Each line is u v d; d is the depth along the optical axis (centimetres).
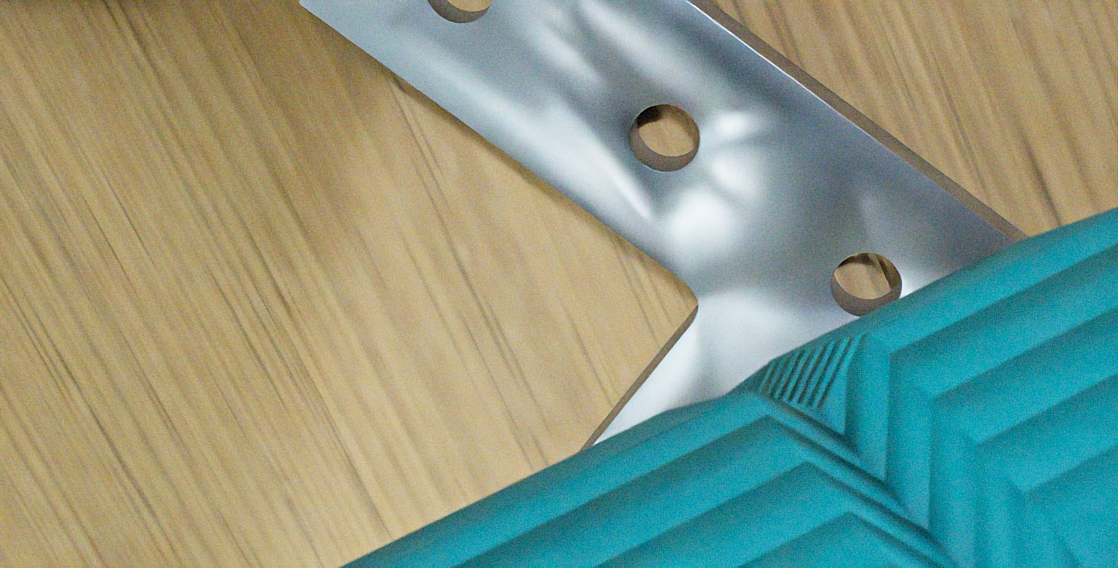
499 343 15.4
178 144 15.3
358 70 14.7
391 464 16.1
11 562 17.4
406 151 14.9
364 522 16.4
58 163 15.6
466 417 15.7
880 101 13.9
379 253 15.3
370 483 16.2
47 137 15.5
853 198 13.8
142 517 16.9
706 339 14.5
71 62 15.2
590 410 15.5
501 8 13.7
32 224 15.9
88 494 16.9
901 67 13.8
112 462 16.7
